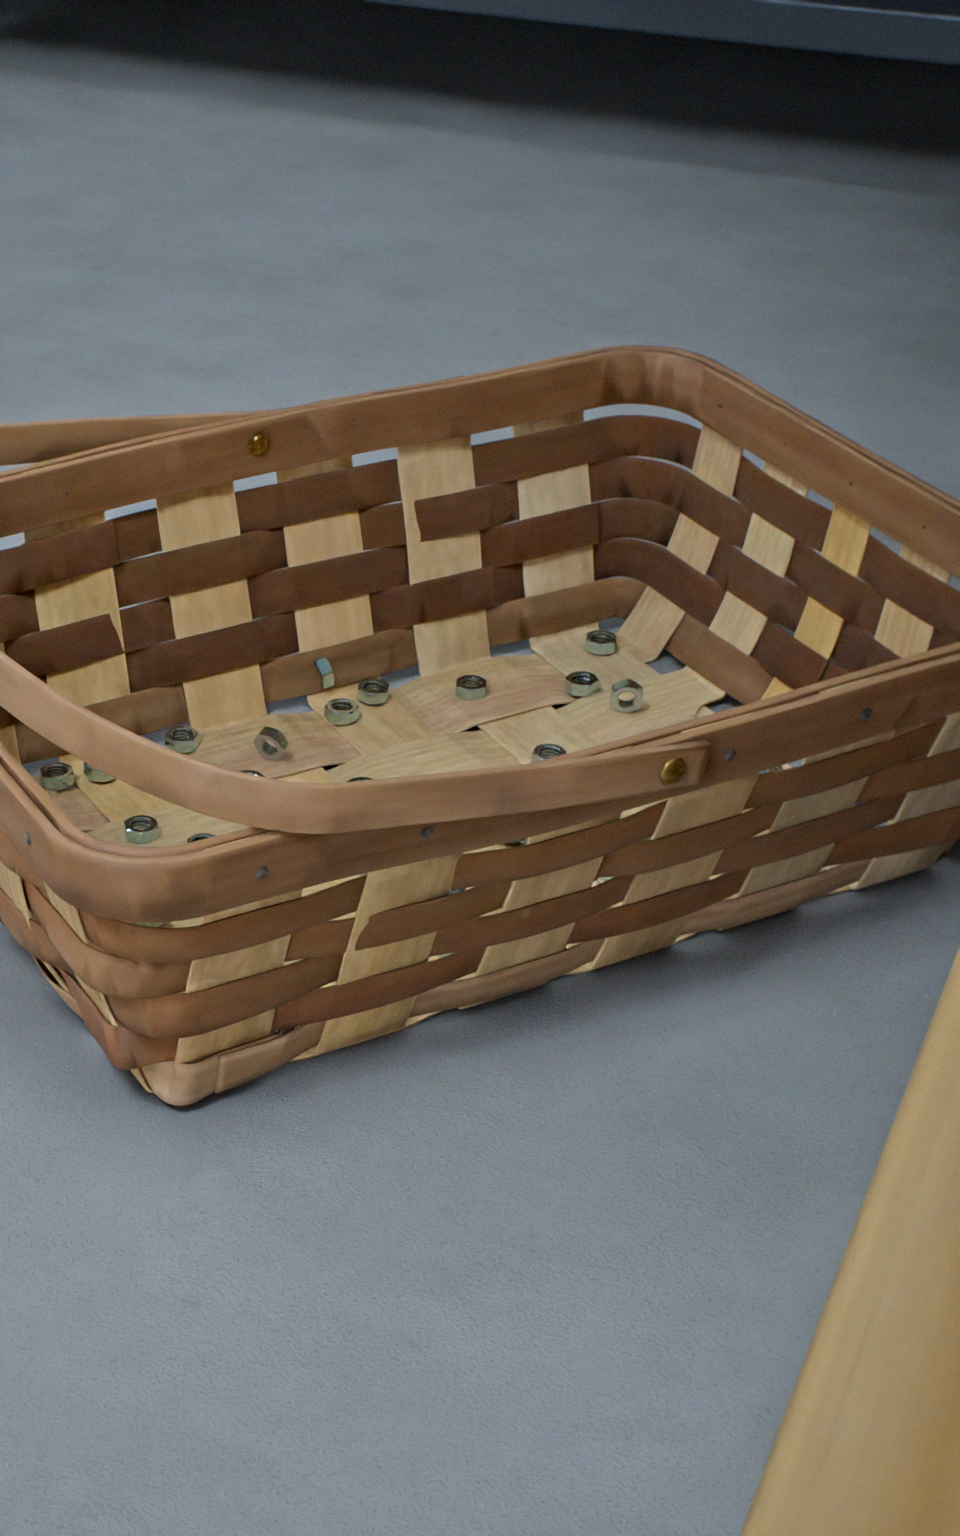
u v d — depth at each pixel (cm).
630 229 171.4
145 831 109.7
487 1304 87.4
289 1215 91.1
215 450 114.4
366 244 169.7
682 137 186.3
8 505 110.5
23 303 161.8
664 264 166.2
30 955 104.2
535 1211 91.2
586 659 123.3
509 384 119.0
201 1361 85.2
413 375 152.2
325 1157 93.7
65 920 92.1
